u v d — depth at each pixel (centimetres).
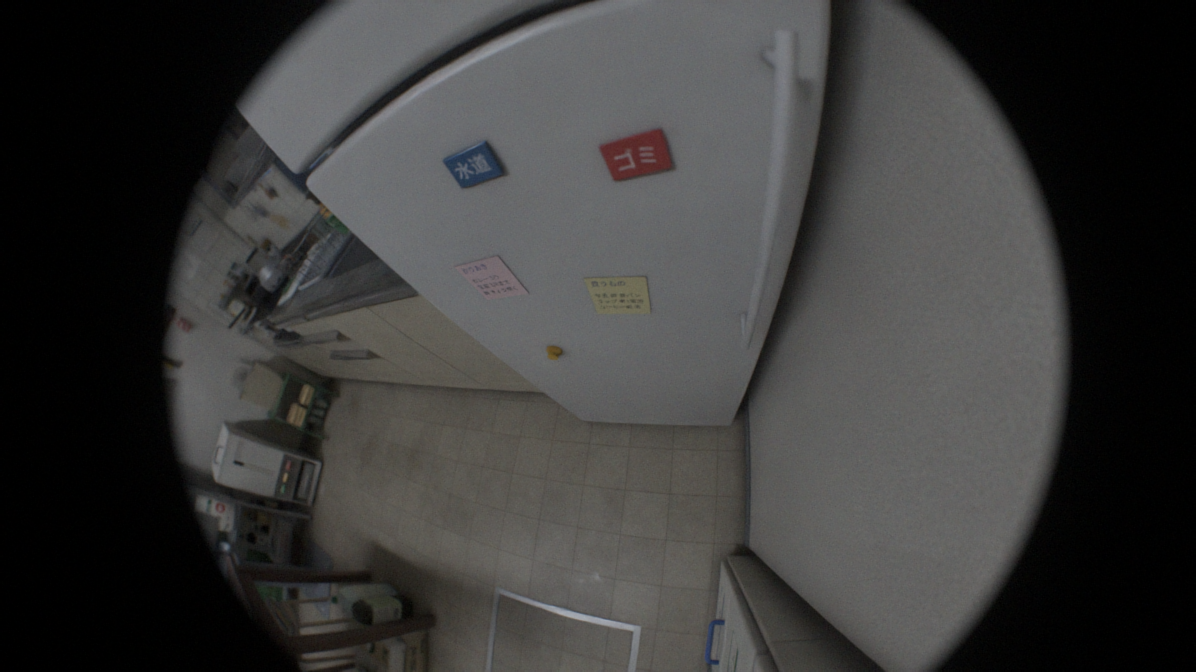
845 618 17.4
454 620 80.7
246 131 34.5
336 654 73.1
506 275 35.4
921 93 9.0
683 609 70.5
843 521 23.2
